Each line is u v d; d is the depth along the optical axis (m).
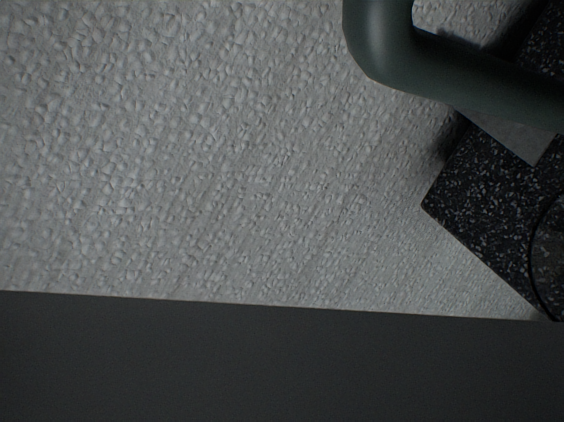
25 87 0.281
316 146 0.393
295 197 0.408
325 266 0.463
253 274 0.427
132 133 0.322
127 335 0.056
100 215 0.338
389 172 0.443
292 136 0.379
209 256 0.397
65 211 0.326
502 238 0.413
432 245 0.522
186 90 0.324
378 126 0.412
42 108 0.290
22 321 0.058
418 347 0.058
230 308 0.064
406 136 0.432
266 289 0.443
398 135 0.427
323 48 0.355
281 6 0.327
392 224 0.478
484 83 0.243
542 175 0.401
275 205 0.402
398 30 0.205
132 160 0.330
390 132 0.421
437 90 0.232
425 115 0.430
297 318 0.063
